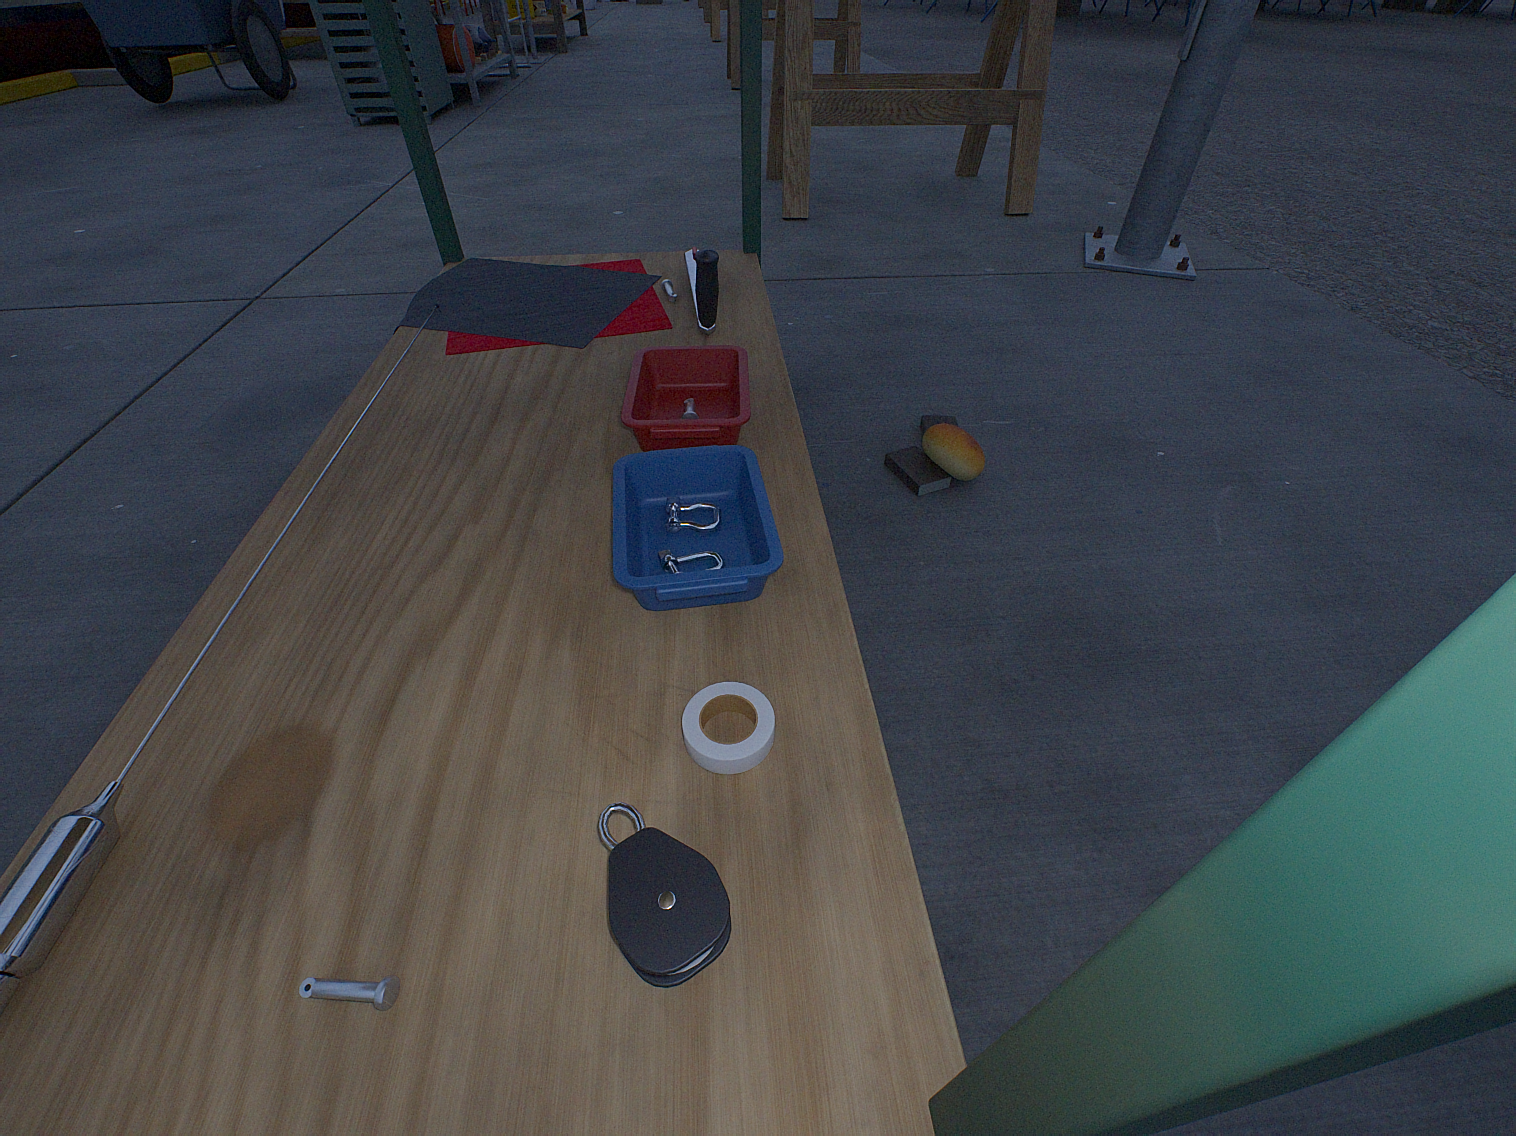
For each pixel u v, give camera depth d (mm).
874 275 1732
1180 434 1167
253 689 489
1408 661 792
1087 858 619
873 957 360
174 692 466
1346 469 1090
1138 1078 144
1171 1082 132
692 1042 332
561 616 545
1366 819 89
